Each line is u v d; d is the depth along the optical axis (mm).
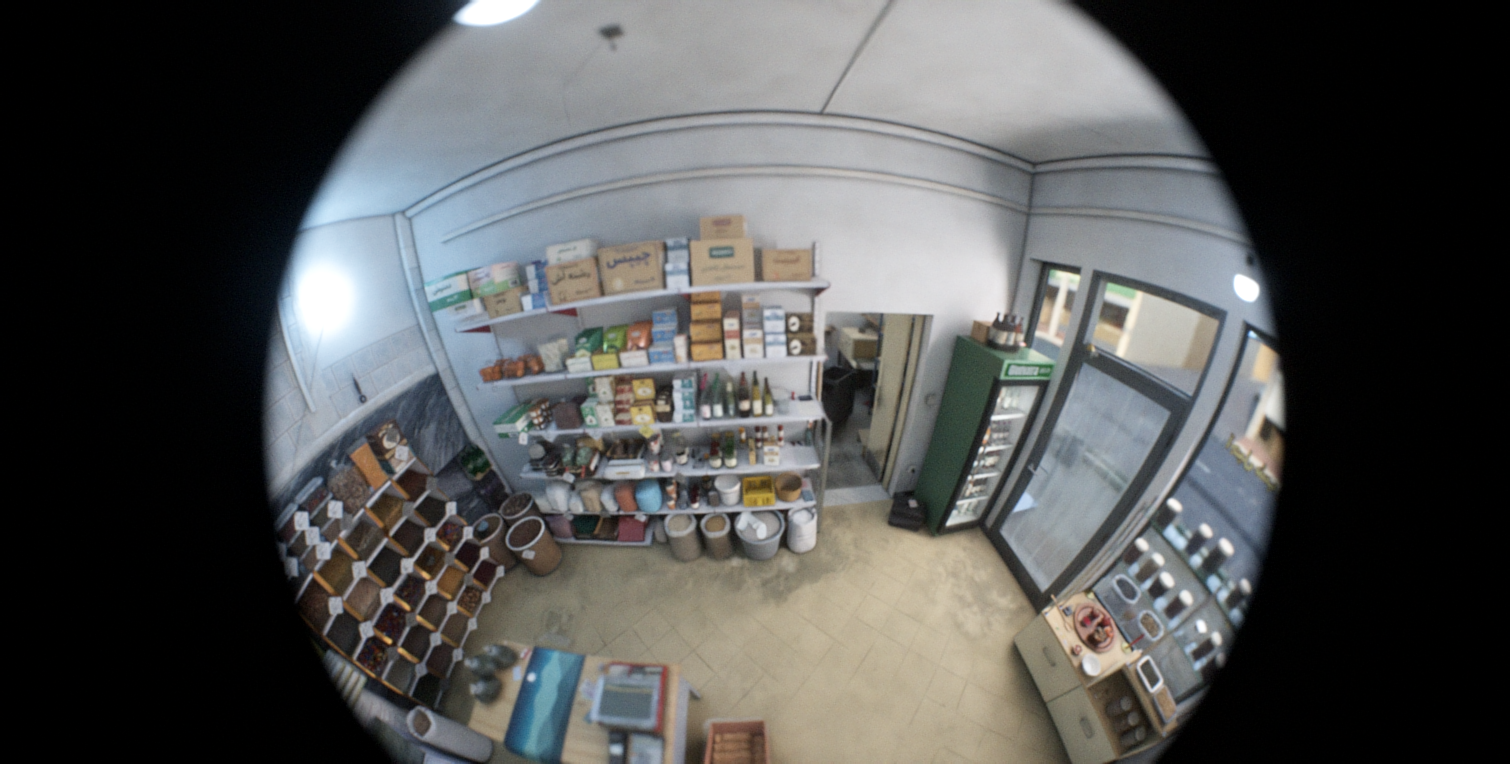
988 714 1371
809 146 1618
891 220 1898
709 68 936
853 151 1641
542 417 2127
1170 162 558
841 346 5660
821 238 1952
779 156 1645
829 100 1273
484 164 1265
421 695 998
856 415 5026
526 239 1705
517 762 1013
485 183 1415
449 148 872
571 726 958
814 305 2184
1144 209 883
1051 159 1370
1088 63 378
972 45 588
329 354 877
